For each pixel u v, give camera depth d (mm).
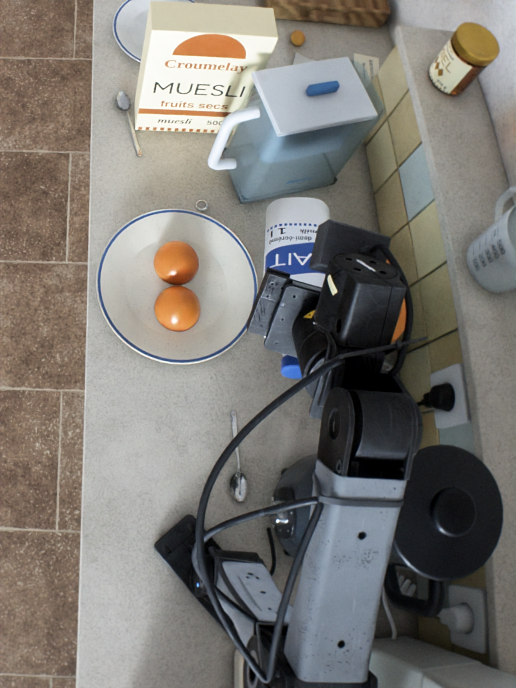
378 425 430
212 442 939
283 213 783
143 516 898
